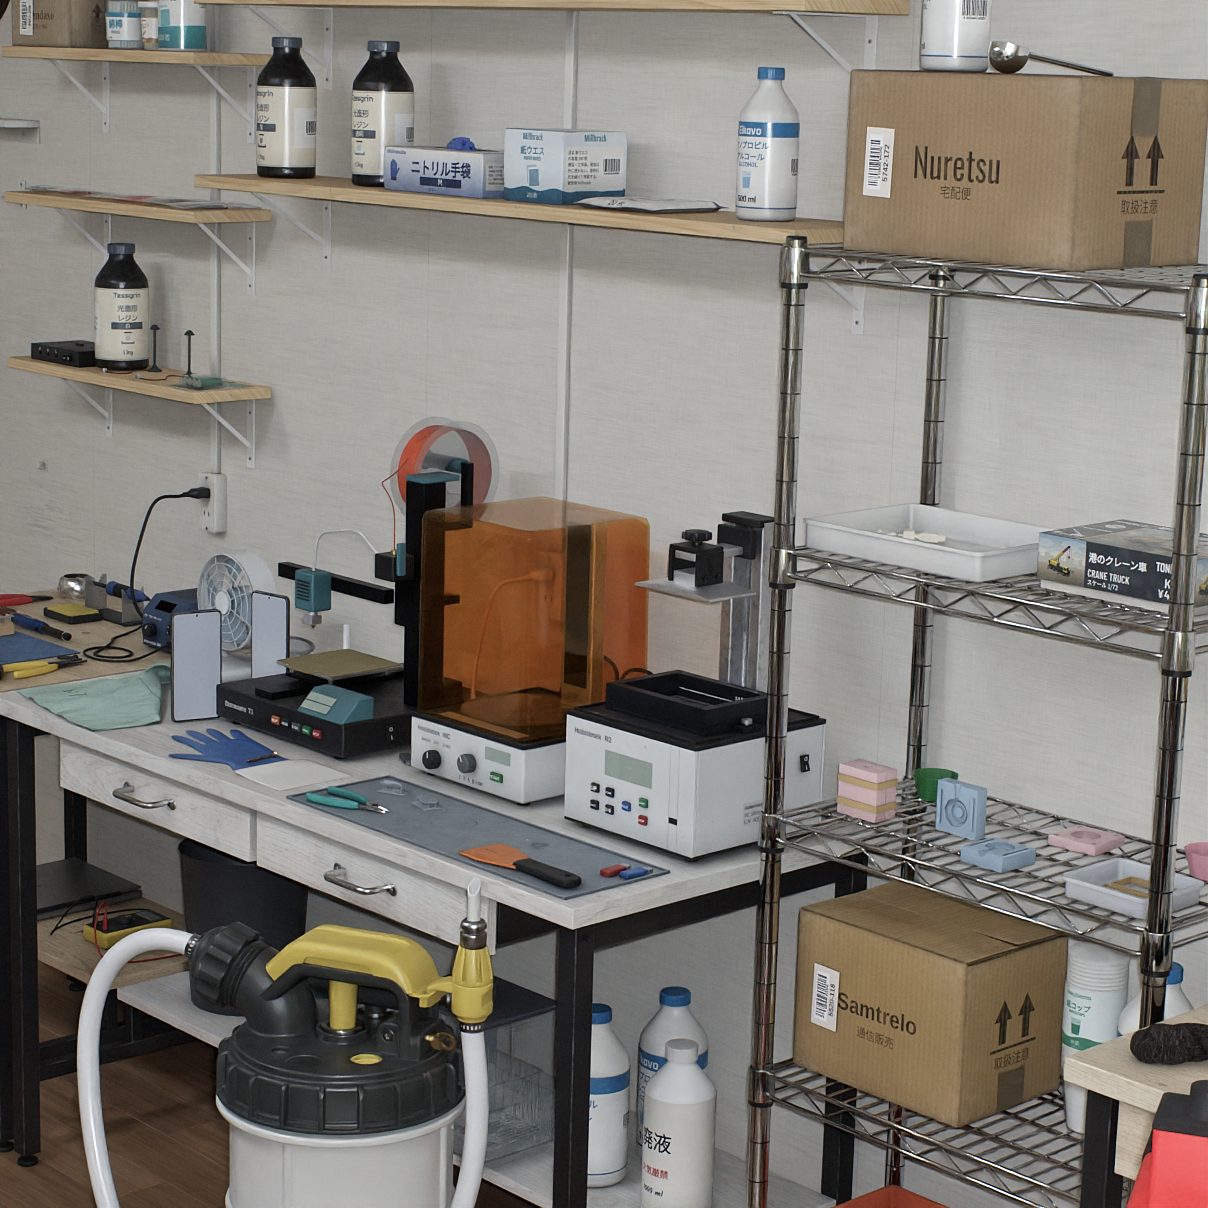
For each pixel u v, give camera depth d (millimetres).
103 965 3087
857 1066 3198
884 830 3156
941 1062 3099
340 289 4159
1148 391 3077
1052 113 2803
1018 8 3149
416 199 3685
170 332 4514
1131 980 3193
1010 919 3212
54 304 4770
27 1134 4121
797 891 3371
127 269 4420
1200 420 2689
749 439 3551
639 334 3682
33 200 4481
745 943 3668
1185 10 2981
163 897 4734
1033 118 2822
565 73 3715
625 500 3741
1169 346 3049
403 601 3733
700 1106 3404
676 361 3635
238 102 4297
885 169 2977
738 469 3573
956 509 3306
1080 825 3140
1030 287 3183
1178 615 2729
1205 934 2889
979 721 3318
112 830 4833
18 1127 4127
